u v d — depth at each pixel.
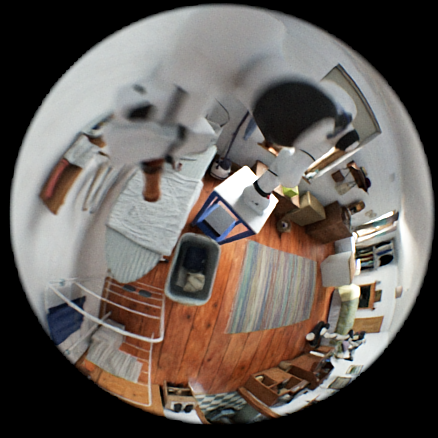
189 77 0.068
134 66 0.186
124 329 0.716
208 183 1.813
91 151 0.222
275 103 0.075
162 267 1.201
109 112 0.275
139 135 0.124
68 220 0.296
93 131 0.235
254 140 1.509
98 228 0.591
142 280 1.057
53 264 0.175
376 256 2.424
